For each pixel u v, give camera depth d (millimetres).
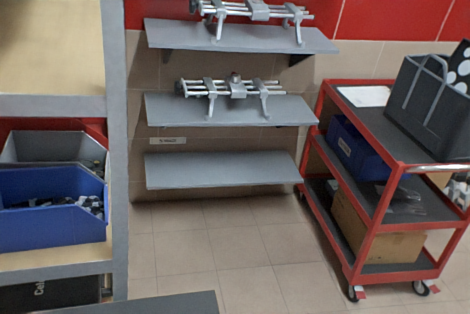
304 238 2573
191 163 2432
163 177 2298
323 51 1994
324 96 2424
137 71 2172
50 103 781
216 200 2749
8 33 954
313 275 2353
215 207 2694
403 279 2229
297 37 1971
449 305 2327
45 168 1083
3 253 1018
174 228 2504
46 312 1000
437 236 2750
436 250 2647
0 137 1222
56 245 1044
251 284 2249
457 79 1987
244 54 2245
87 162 1267
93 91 800
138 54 2124
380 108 2231
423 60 1873
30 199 1122
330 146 2499
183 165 2407
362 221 2199
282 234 2575
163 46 1815
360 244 2218
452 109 1765
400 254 2238
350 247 2322
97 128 1473
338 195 2443
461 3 2363
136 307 1031
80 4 1171
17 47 905
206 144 2518
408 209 2094
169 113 2102
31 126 1223
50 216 991
